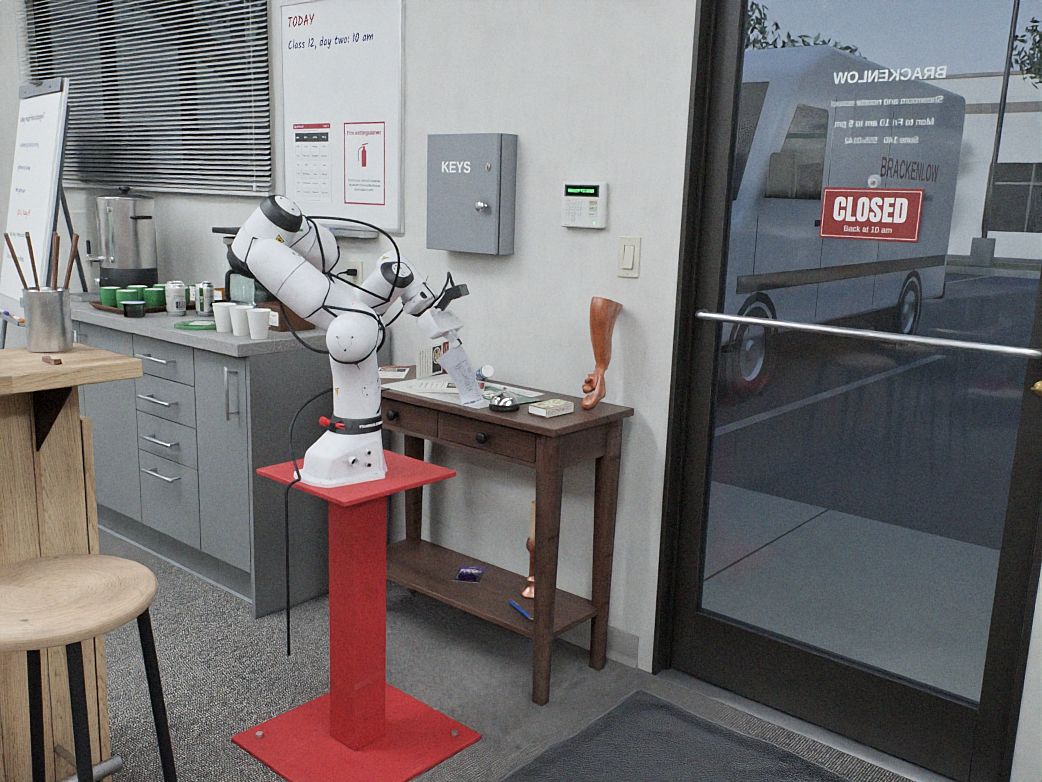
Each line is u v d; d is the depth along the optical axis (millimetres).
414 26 3080
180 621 3051
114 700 2579
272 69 3580
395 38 3126
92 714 2063
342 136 3360
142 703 2568
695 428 2671
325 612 3147
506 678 2757
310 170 3497
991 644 2236
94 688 2056
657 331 2642
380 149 3242
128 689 2636
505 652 2913
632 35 2567
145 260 3863
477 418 2575
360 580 2279
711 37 2462
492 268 3005
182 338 3058
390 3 3119
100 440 3607
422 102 3103
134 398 3395
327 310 2155
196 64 3851
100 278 3881
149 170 4179
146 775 2259
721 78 2478
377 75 3204
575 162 2744
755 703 2659
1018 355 2059
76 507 1961
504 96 2880
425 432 2772
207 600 3210
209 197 3965
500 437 2581
